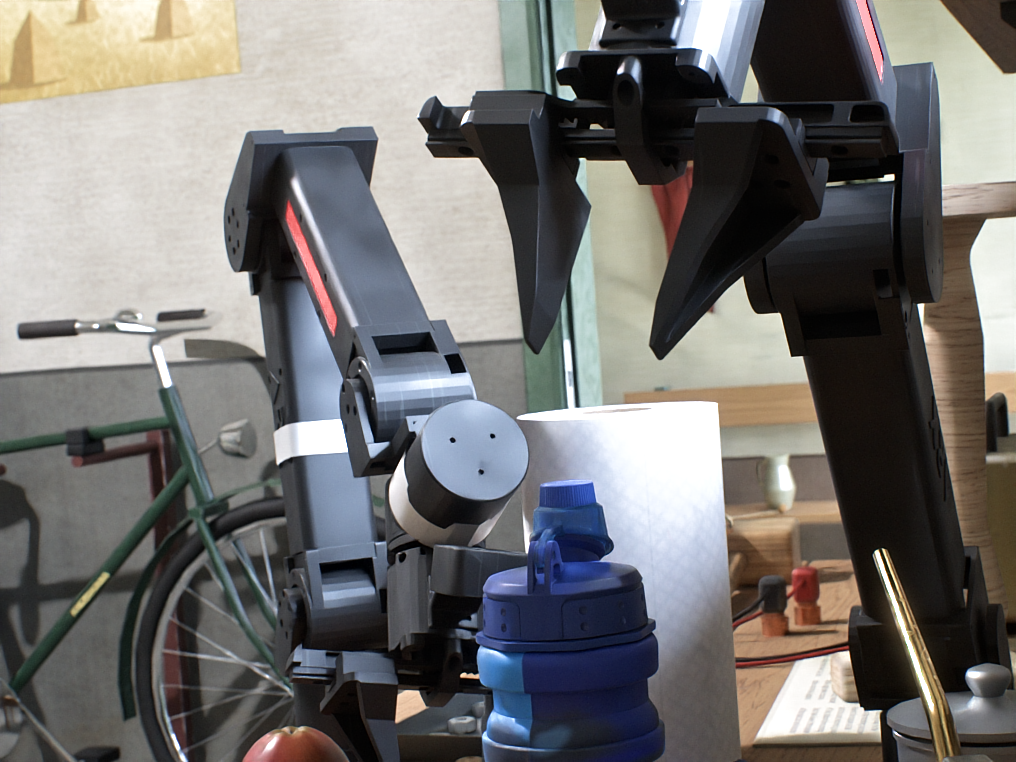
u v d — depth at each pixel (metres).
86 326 3.358
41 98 4.003
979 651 1.073
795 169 0.674
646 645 0.752
